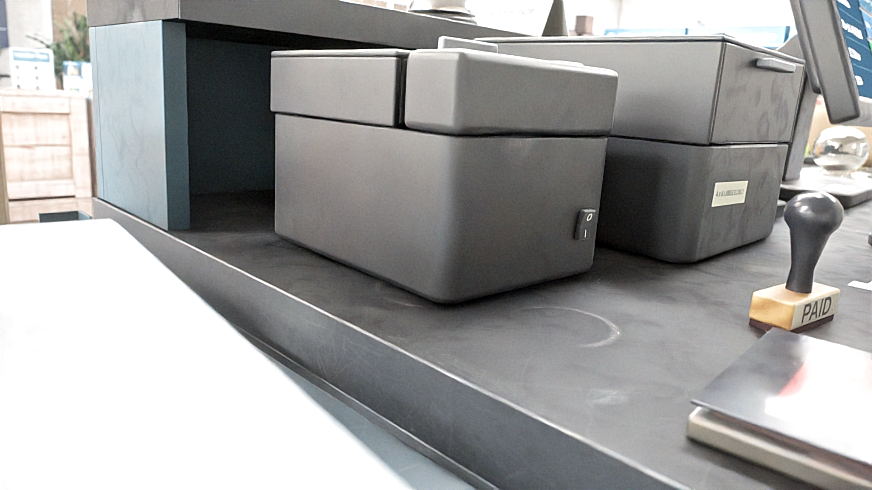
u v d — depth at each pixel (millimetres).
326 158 403
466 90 312
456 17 671
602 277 431
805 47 838
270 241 470
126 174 529
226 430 101
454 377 264
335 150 394
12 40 5098
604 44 486
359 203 381
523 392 254
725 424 219
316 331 336
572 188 390
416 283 349
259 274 387
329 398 301
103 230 225
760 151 523
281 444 98
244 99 657
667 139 461
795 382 243
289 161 438
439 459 276
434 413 275
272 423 104
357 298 355
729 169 480
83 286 164
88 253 195
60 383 112
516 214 359
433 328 317
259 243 462
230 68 639
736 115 468
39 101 2749
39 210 2842
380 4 5453
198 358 127
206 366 123
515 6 792
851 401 229
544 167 367
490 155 334
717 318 361
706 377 279
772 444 208
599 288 405
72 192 2919
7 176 2737
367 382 308
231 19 447
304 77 412
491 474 254
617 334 325
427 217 337
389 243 364
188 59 608
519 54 543
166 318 146
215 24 456
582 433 225
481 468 258
